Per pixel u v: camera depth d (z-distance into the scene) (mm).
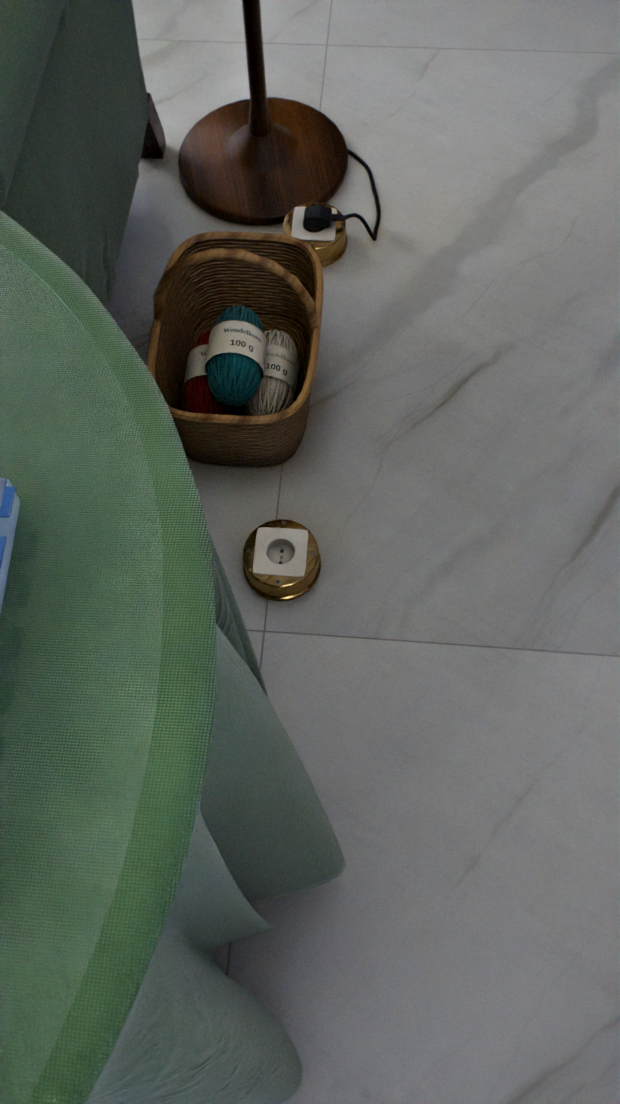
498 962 1093
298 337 1515
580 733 1213
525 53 1827
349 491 1387
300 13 1900
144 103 1525
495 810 1171
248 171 1650
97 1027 415
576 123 1734
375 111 1762
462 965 1092
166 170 1704
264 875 951
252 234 1424
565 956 1094
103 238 1325
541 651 1265
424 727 1220
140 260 1607
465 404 1454
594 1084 1035
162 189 1683
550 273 1571
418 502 1376
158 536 528
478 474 1395
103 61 1273
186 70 1828
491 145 1713
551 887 1129
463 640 1275
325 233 1568
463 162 1695
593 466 1397
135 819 457
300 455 1419
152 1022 476
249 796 713
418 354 1501
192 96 1793
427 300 1552
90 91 1233
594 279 1562
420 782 1188
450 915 1117
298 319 1524
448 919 1115
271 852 880
